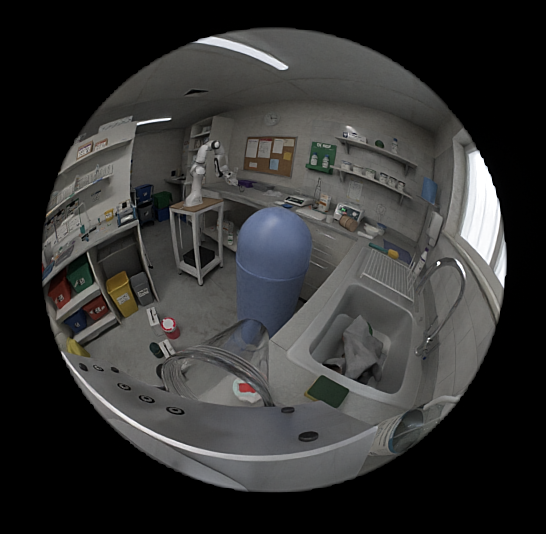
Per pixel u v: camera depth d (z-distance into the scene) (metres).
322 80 0.728
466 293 0.254
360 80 0.498
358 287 0.719
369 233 1.229
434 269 0.300
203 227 2.594
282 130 1.754
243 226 0.994
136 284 1.401
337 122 1.321
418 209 1.182
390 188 1.257
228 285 1.962
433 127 0.486
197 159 1.364
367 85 0.531
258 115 1.815
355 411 0.252
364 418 0.223
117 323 1.092
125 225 0.948
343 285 0.697
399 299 0.654
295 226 0.919
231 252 2.553
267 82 0.939
